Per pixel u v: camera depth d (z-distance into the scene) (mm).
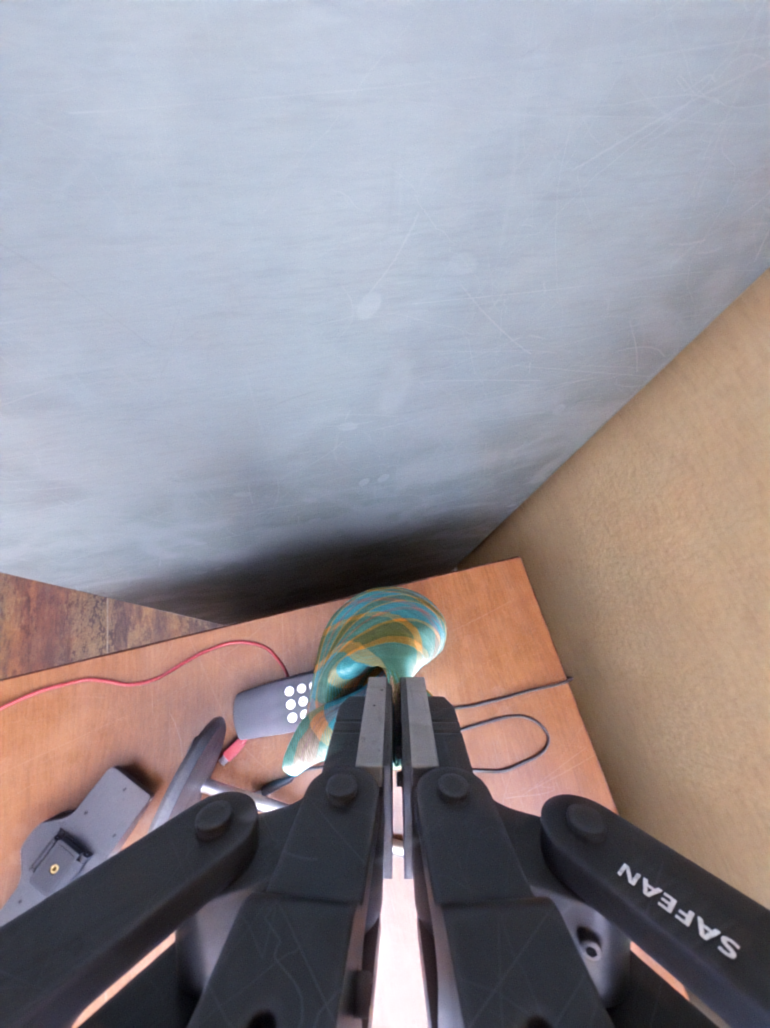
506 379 287
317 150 133
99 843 334
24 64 101
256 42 107
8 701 389
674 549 386
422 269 185
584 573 538
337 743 79
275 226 152
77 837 335
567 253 197
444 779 60
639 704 484
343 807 57
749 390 292
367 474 379
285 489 366
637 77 136
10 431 216
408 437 331
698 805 425
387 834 68
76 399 206
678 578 389
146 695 399
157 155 124
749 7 125
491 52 120
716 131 159
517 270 199
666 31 126
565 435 409
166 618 1125
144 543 402
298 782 380
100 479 279
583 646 578
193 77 110
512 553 749
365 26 109
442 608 451
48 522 316
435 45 116
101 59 103
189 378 212
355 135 131
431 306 207
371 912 57
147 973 52
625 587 465
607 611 507
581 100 138
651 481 396
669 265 221
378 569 824
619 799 569
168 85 110
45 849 326
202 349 197
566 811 55
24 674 399
